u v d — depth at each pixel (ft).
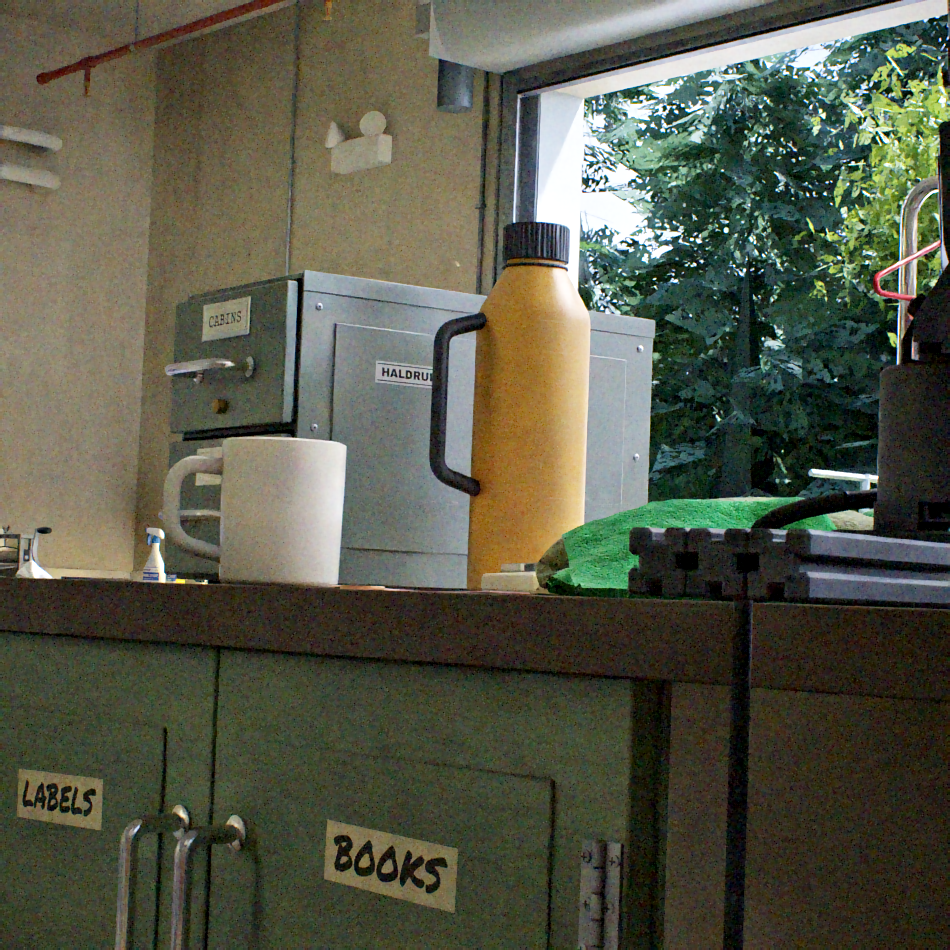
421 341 4.963
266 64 27.652
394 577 4.904
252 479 4.184
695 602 2.883
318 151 26.592
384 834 3.503
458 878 3.350
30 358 28.386
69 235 28.825
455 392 5.018
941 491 2.282
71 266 28.835
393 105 25.437
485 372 4.734
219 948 3.874
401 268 25.089
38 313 28.481
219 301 5.025
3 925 4.500
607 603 3.016
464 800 3.352
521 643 3.153
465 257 24.169
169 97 29.502
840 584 1.907
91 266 29.044
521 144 23.473
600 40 21.765
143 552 29.193
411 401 4.941
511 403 4.682
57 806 4.353
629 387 5.347
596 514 5.266
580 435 4.738
